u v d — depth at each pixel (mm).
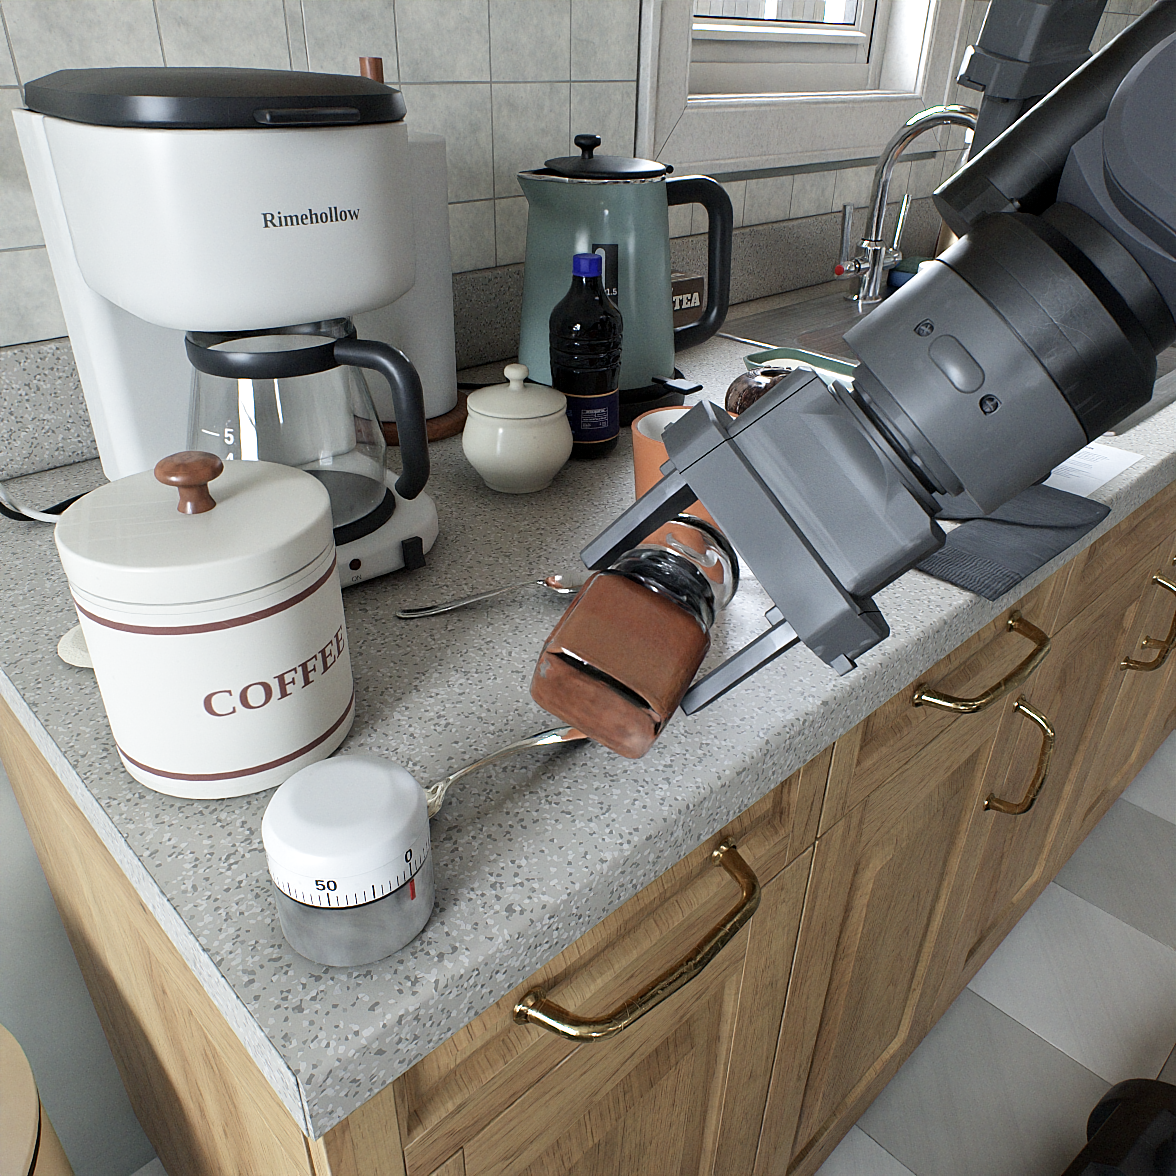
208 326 500
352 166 496
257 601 400
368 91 495
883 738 707
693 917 576
